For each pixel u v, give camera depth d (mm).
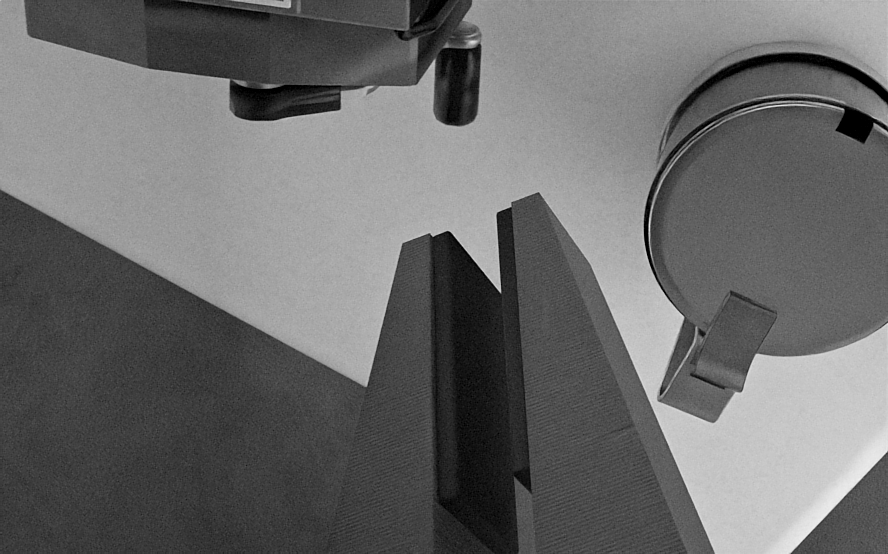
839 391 557
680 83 493
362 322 531
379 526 118
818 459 571
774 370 550
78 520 1314
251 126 492
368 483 122
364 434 125
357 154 499
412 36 363
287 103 409
